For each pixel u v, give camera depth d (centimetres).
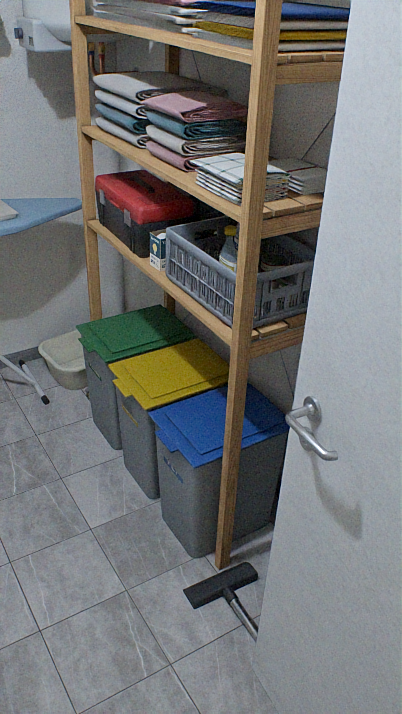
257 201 140.0
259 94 126.3
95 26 183.1
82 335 245.1
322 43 136.3
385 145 86.5
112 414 248.1
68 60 252.3
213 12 141.6
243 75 191.8
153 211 197.5
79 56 201.4
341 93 92.2
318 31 135.7
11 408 281.0
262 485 211.7
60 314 311.2
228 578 204.4
